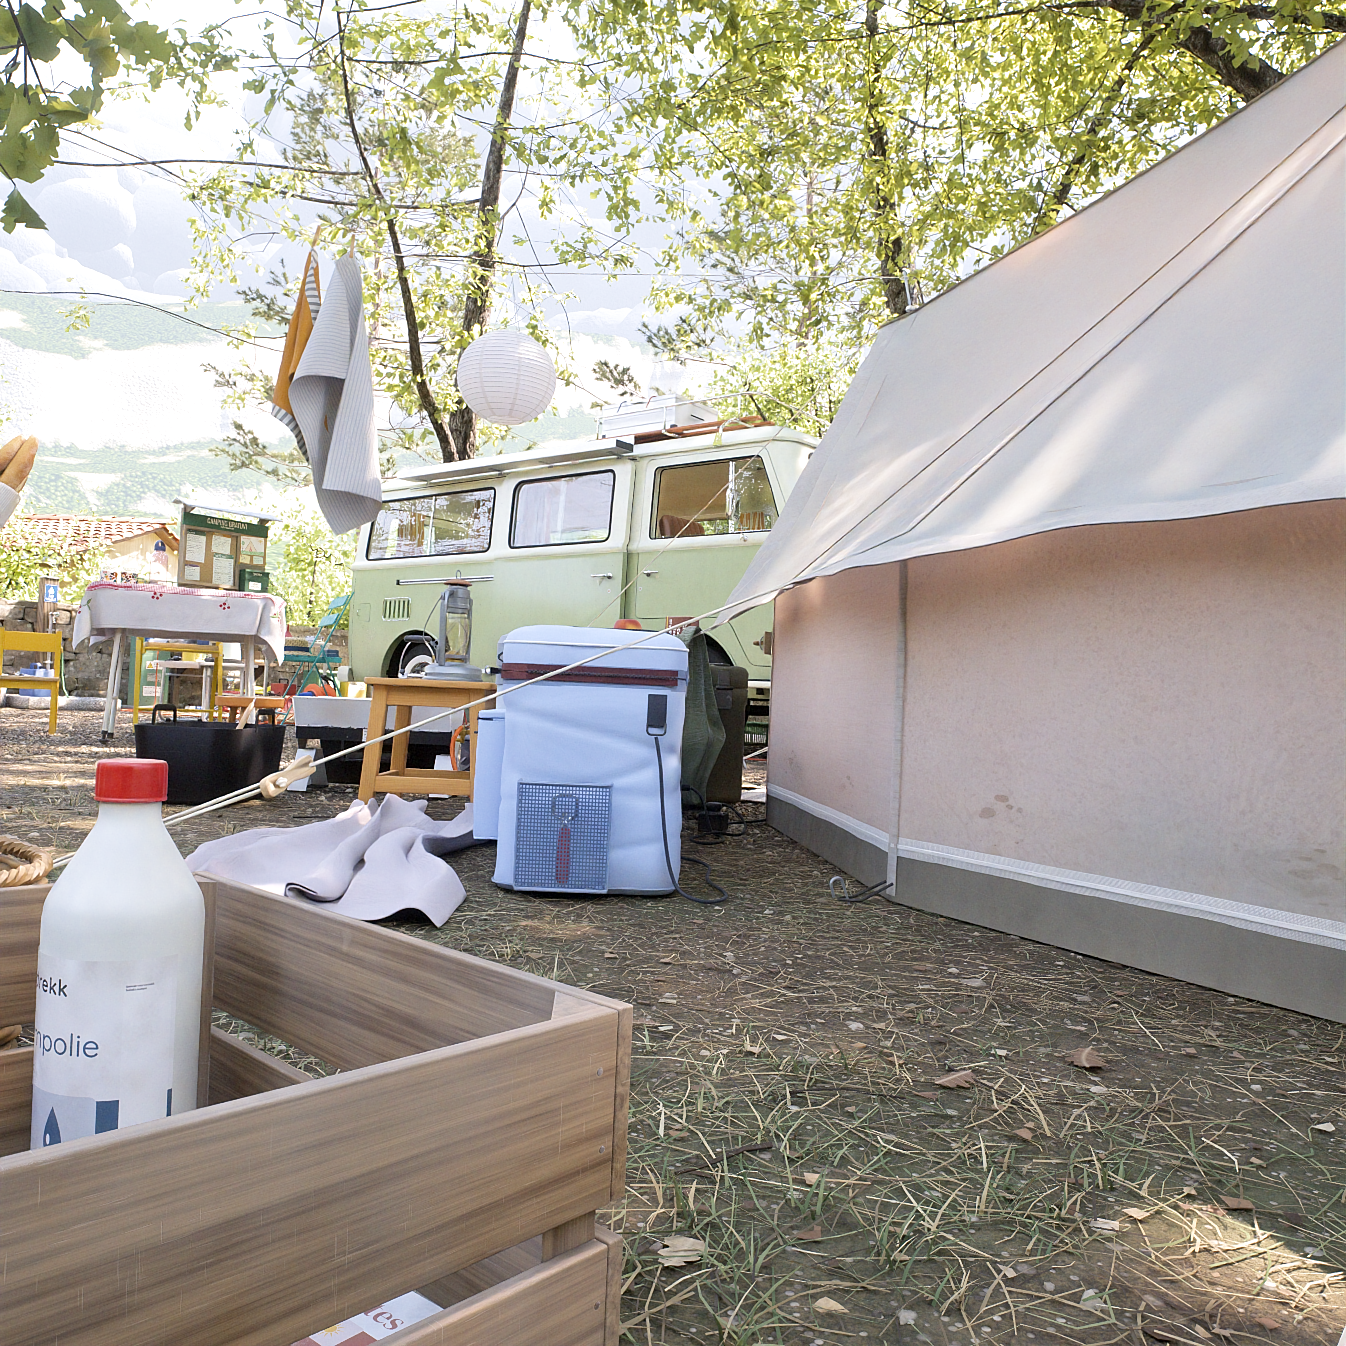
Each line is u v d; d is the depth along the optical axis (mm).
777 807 2673
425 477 7539
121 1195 294
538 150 7133
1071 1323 543
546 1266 421
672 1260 582
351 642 8113
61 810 2399
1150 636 1348
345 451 3113
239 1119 320
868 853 1870
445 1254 378
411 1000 539
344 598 5841
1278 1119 837
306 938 609
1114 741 1390
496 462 6993
